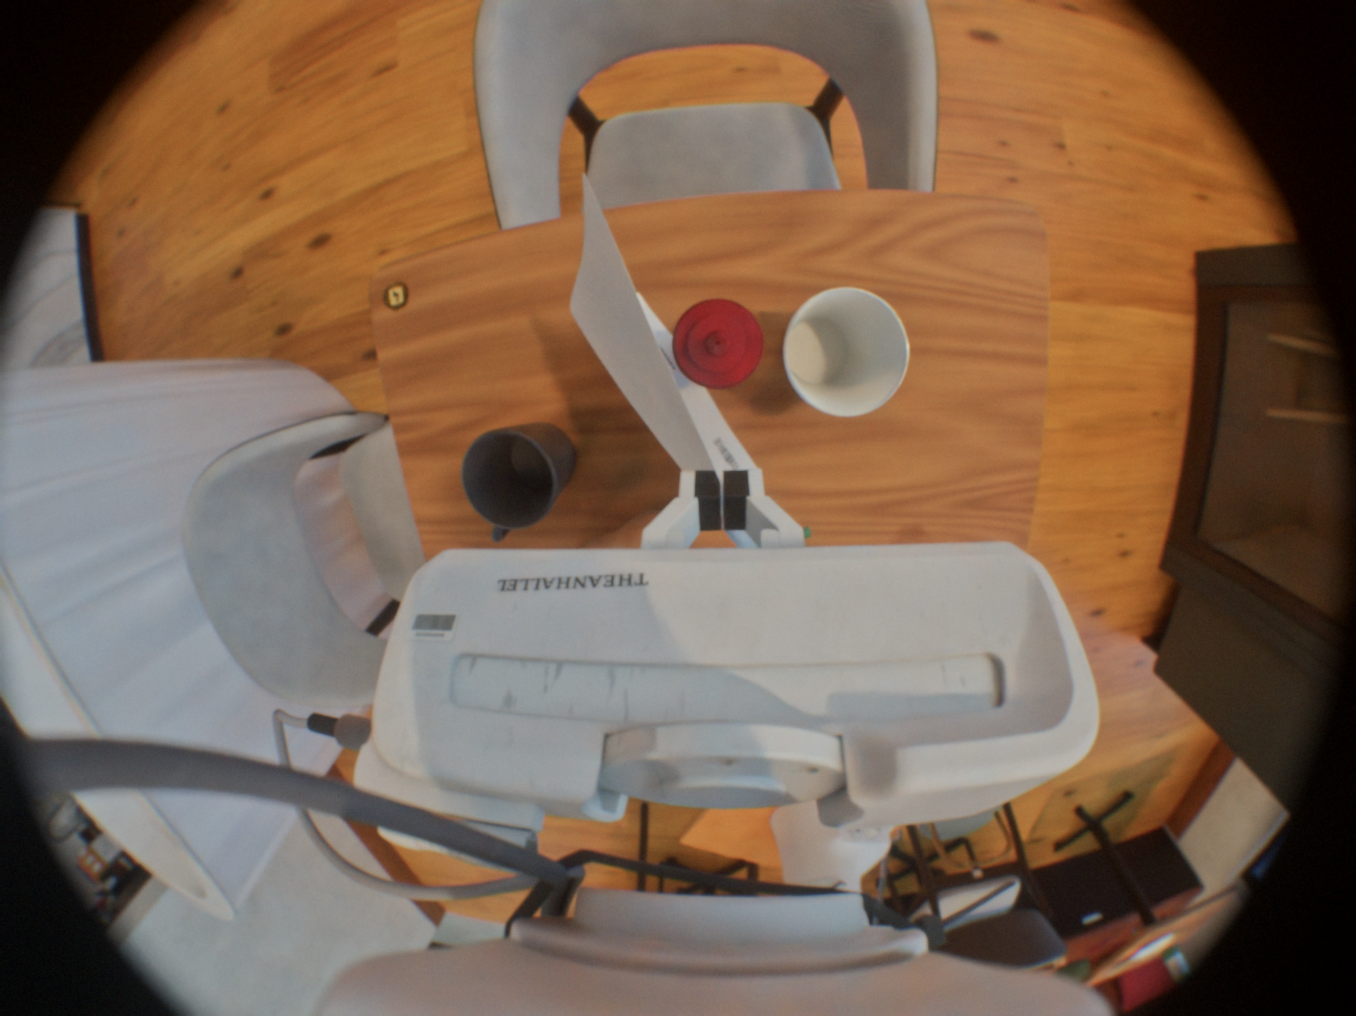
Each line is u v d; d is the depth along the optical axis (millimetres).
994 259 348
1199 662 951
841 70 396
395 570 885
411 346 438
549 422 453
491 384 445
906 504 442
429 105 926
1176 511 1049
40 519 359
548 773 95
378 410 1252
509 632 123
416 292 418
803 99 859
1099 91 693
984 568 119
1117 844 1667
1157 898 1282
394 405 463
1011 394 390
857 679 106
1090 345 962
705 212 370
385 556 877
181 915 915
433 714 106
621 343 262
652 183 599
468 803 102
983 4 668
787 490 452
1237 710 769
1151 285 864
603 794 120
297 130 950
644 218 377
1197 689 944
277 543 686
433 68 883
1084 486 1097
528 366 435
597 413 445
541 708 109
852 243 364
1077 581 1200
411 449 479
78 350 1138
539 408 449
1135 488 1072
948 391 399
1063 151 790
